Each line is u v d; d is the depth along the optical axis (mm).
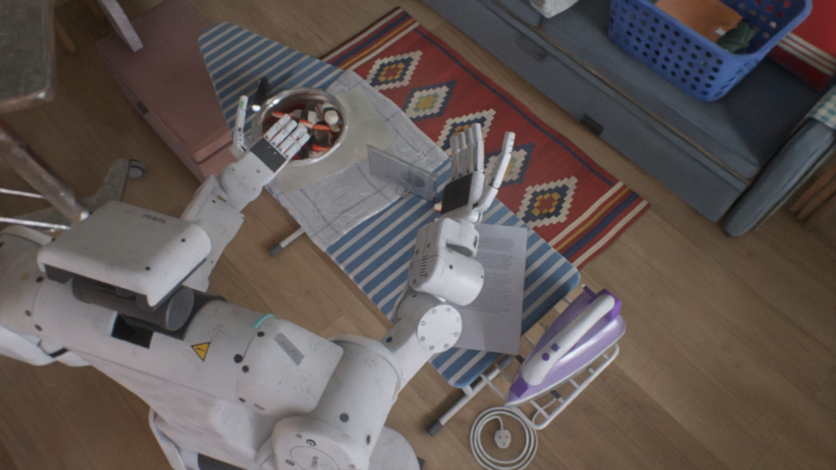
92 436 2144
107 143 2696
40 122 2762
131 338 788
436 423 2083
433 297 994
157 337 664
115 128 2731
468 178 1020
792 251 2339
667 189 2479
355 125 1562
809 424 2064
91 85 2845
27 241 769
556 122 2646
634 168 2529
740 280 2296
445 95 2729
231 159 2316
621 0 2069
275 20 2979
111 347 679
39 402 2205
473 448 2067
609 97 2348
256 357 646
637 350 2196
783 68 2171
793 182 1992
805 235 2365
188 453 1048
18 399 2213
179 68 2343
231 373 649
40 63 1660
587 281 2319
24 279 705
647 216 2429
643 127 2300
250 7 3024
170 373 671
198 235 630
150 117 2448
